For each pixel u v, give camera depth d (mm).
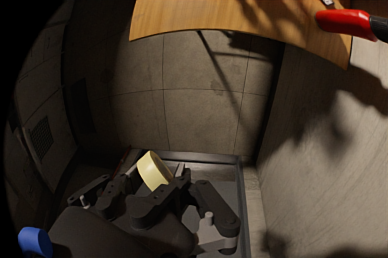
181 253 54
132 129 1192
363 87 230
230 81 979
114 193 74
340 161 361
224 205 91
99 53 598
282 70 787
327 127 429
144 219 60
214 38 754
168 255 52
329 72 372
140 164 135
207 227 80
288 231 630
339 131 366
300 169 608
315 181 488
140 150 1336
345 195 321
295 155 662
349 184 311
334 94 371
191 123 1200
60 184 726
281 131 836
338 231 312
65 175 853
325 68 389
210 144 1349
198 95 1042
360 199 256
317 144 491
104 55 638
